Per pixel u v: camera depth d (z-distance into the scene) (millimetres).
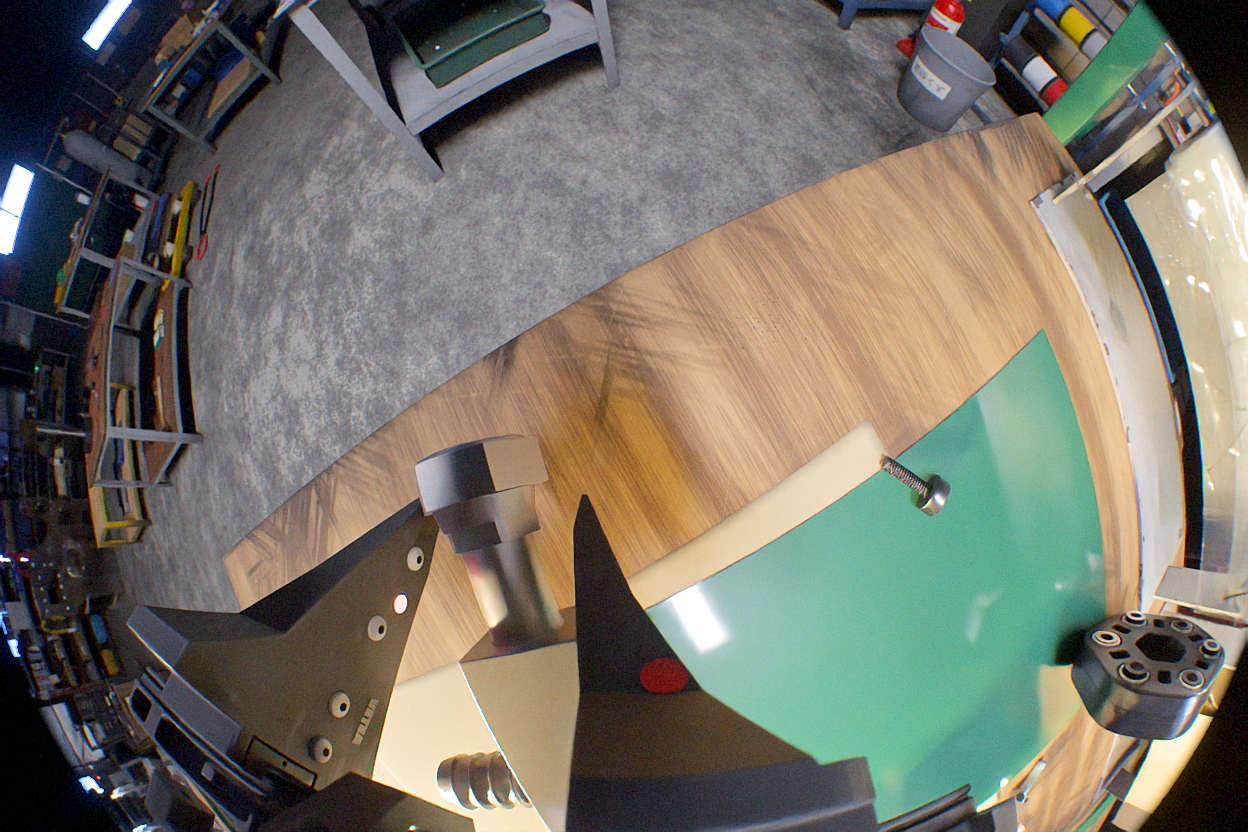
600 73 1098
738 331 165
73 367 1873
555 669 78
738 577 155
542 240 1046
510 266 1048
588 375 169
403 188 1123
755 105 1033
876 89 1005
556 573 163
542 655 78
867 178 166
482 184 1088
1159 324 593
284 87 1380
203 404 1165
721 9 1097
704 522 160
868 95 1005
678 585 158
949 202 160
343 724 55
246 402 1124
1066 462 139
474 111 1131
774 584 153
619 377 168
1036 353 147
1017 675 129
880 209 164
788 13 1072
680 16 1107
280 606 54
